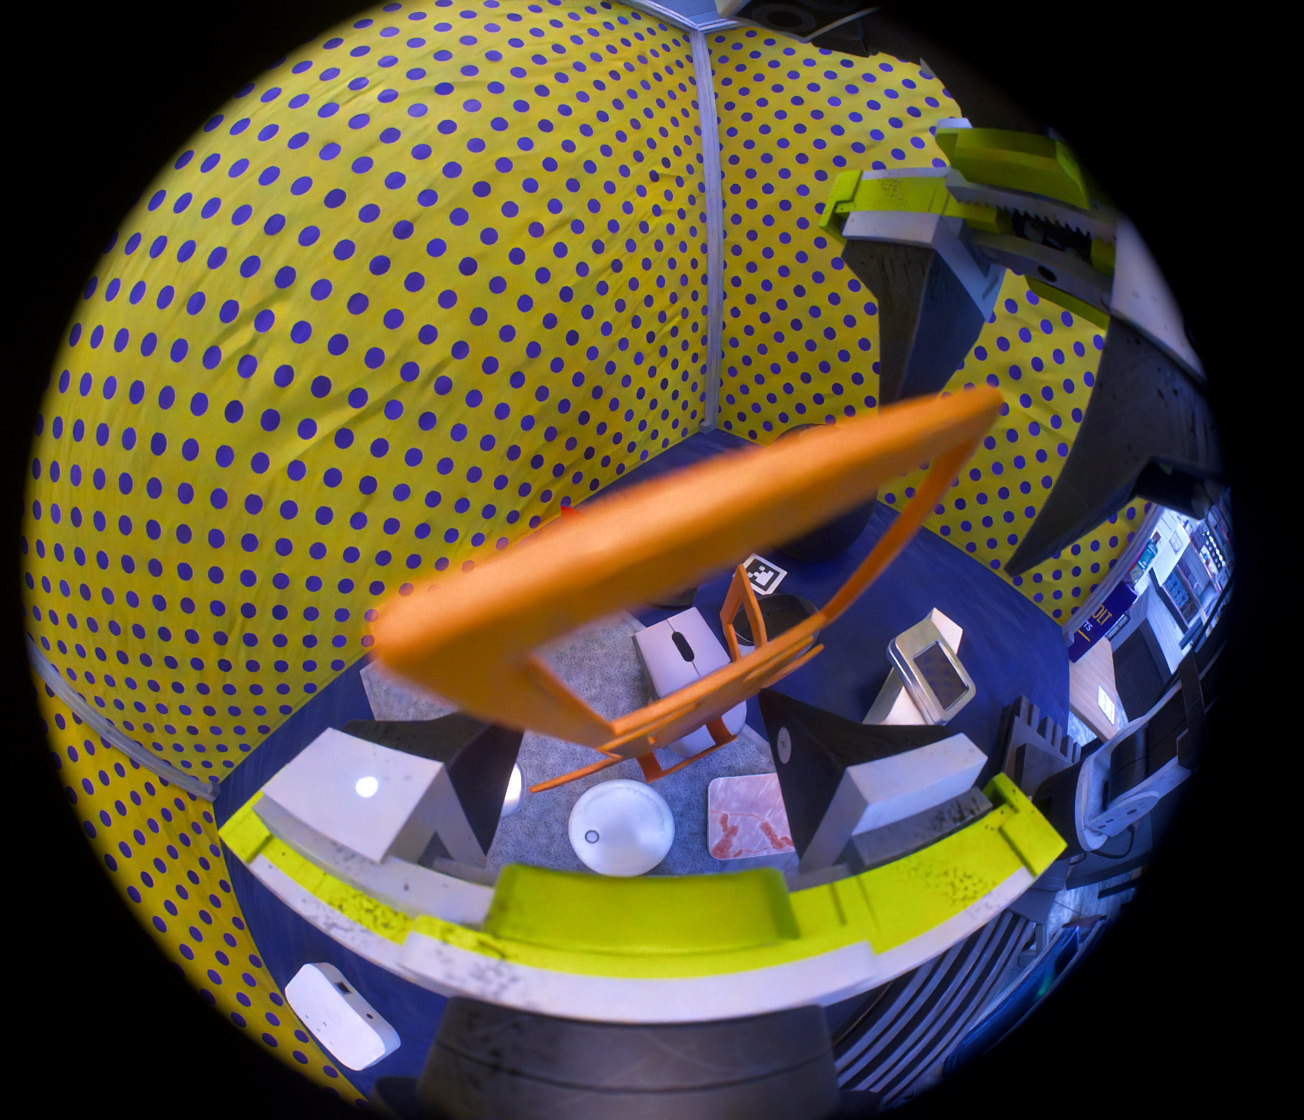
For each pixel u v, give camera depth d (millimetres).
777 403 540
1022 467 263
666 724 62
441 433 322
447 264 224
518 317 310
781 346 468
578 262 312
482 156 163
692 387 580
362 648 357
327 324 180
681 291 439
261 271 103
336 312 180
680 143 258
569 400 419
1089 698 276
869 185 55
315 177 79
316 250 130
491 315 288
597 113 177
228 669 208
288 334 157
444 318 257
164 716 123
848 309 352
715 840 215
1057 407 178
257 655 240
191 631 162
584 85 137
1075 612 235
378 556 330
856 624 347
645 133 225
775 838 208
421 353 261
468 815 64
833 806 56
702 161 297
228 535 183
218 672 197
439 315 251
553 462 454
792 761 81
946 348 59
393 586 360
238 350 126
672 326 468
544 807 248
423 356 264
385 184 130
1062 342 126
